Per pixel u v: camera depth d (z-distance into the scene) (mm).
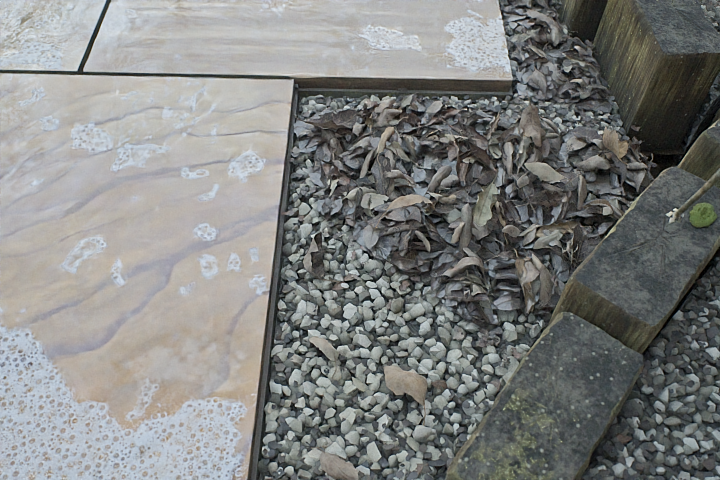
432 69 927
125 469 597
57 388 642
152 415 627
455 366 683
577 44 991
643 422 588
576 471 515
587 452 523
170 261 731
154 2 1015
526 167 784
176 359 661
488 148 844
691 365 625
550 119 904
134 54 941
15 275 719
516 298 718
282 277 745
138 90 897
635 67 867
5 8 1002
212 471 596
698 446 582
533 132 806
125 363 658
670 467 573
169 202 781
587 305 602
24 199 782
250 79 923
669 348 630
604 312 593
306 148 850
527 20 1011
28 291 707
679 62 802
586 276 598
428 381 672
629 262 607
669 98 848
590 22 993
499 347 704
